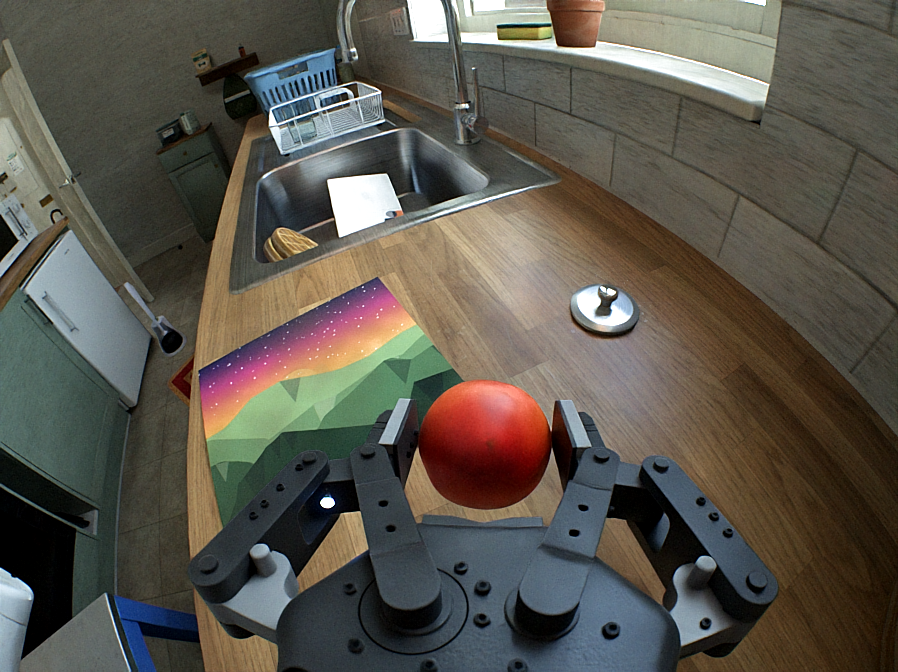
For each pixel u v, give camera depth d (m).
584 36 0.436
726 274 0.355
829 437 0.210
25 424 0.794
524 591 0.059
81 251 1.344
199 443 0.300
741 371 0.272
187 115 1.986
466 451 0.132
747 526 0.190
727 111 0.262
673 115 0.341
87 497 0.965
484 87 0.697
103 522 1.039
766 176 0.267
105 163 2.045
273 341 0.375
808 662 0.113
